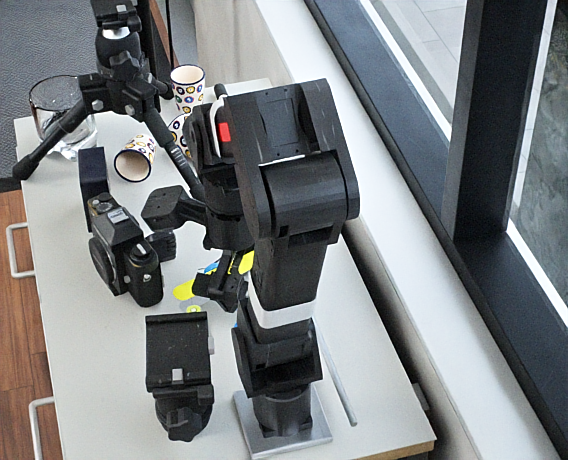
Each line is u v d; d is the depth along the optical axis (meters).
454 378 1.148
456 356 1.170
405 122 1.434
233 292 1.177
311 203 0.846
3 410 2.076
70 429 1.152
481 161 1.188
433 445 1.151
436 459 1.227
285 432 1.129
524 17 1.072
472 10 1.078
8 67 2.928
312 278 0.955
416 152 1.387
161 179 1.458
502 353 1.174
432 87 1.562
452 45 3.009
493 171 1.203
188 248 1.358
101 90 1.381
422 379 1.221
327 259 1.343
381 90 1.488
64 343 1.242
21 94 2.835
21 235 2.441
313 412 1.156
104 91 1.383
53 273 1.326
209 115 1.040
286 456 1.126
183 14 3.125
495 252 1.249
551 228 1.088
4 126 2.733
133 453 1.129
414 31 3.063
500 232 1.274
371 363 1.218
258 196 0.838
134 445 1.137
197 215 1.206
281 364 1.118
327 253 1.351
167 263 1.338
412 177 1.359
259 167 0.861
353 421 1.109
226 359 1.223
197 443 1.138
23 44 3.012
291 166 0.853
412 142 1.402
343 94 1.529
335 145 0.859
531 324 1.166
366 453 1.128
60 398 1.183
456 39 3.031
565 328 1.162
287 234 0.860
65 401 1.180
